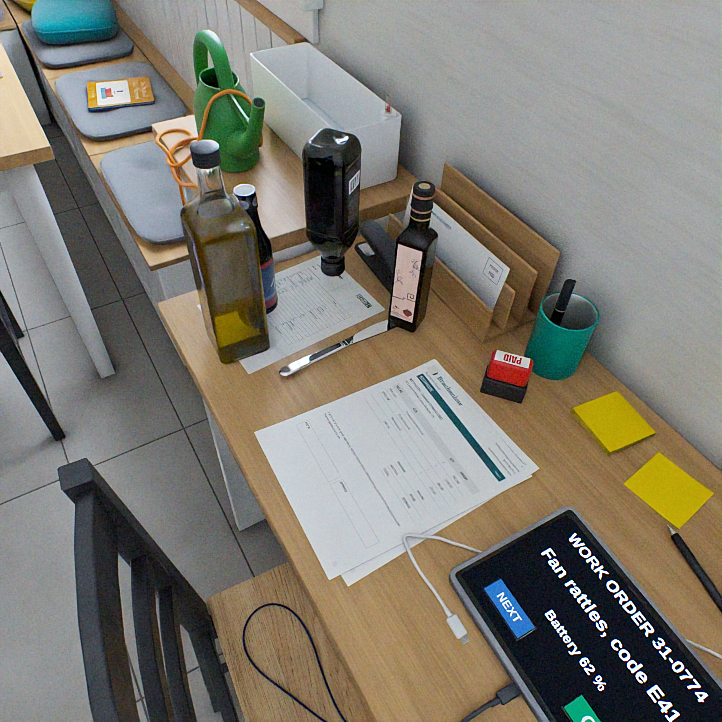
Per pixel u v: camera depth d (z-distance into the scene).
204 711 1.233
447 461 0.752
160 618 0.743
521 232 0.882
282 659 0.880
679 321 0.731
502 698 0.569
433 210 0.941
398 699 0.576
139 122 1.875
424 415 0.799
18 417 1.707
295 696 0.850
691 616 0.635
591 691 0.572
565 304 0.797
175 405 1.750
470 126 0.935
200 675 1.277
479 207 0.946
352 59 1.164
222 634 0.897
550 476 0.744
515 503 0.718
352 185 0.855
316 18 1.218
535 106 0.805
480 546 0.681
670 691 0.573
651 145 0.678
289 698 0.848
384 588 0.646
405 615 0.628
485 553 0.659
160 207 1.577
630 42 0.655
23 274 2.113
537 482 0.738
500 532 0.693
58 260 1.482
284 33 1.303
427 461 0.752
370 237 0.964
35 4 2.288
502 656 0.591
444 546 0.680
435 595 0.639
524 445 0.774
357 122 1.158
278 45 1.367
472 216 0.970
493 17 0.813
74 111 1.911
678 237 0.691
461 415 0.801
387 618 0.625
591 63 0.707
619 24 0.659
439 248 0.950
